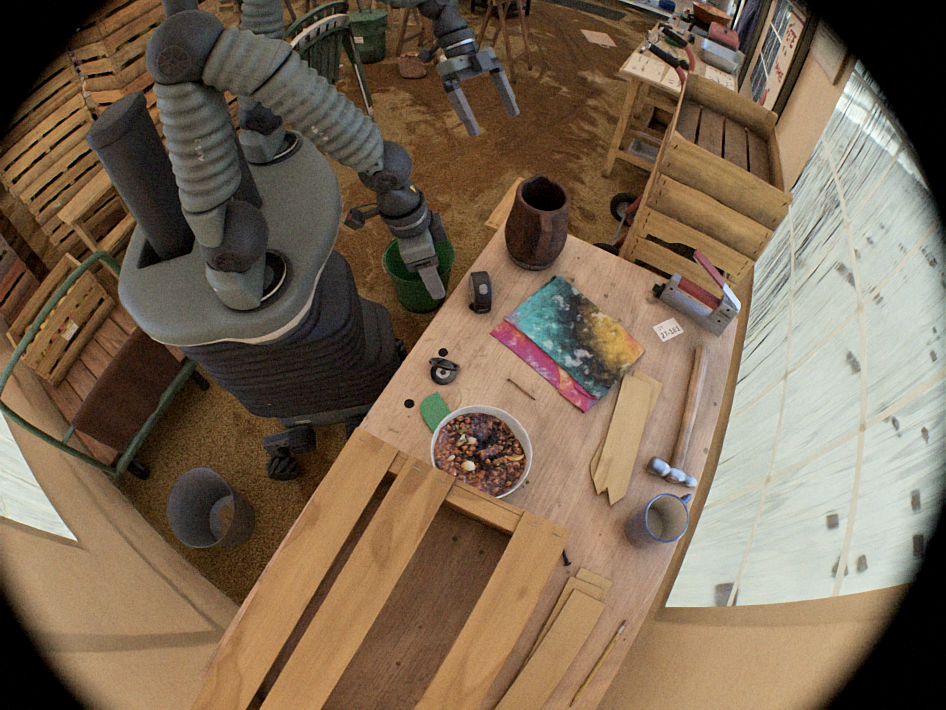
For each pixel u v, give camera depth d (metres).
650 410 0.799
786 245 1.004
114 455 1.320
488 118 2.680
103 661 0.471
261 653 0.431
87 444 1.331
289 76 0.379
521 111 2.740
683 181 0.828
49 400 1.675
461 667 0.436
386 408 0.804
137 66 1.173
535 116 2.713
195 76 0.334
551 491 0.735
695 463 0.753
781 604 0.432
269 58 0.351
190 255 0.720
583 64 3.238
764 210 0.758
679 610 0.723
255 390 1.127
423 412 0.795
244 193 0.718
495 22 3.737
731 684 0.424
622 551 0.683
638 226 0.992
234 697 0.396
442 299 1.910
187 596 1.095
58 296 0.825
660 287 0.907
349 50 2.121
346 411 1.387
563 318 0.886
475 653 0.445
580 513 0.716
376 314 1.265
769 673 0.365
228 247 0.550
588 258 0.975
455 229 2.167
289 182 0.805
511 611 0.469
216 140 0.417
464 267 2.052
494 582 0.486
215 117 0.396
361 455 0.558
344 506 0.527
